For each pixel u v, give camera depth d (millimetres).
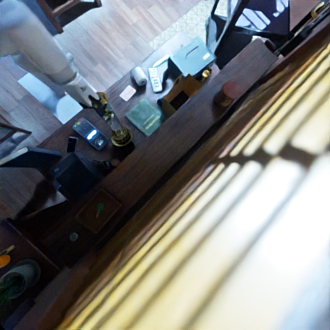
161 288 128
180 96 957
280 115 264
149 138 589
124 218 575
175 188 405
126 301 164
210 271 135
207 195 233
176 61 880
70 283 378
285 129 211
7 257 765
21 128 1428
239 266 93
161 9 1864
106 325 160
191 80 820
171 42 980
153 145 589
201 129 623
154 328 125
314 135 164
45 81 875
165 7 1874
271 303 94
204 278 134
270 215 99
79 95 458
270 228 98
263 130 256
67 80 413
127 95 908
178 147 603
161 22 1849
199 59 903
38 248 817
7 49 347
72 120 852
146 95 926
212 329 88
